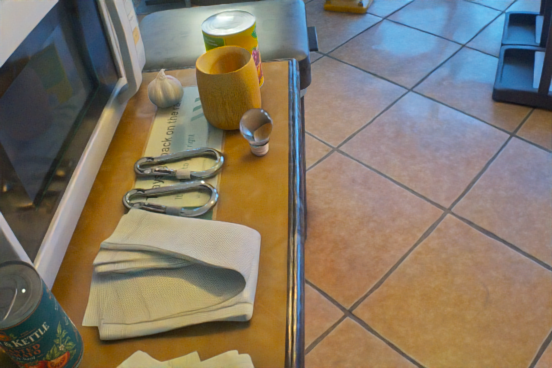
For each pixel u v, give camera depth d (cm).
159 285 45.6
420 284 117.9
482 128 162.4
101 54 64.0
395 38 222.3
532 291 107.6
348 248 132.3
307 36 108.8
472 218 131.8
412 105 179.9
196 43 110.0
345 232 137.2
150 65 105.1
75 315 44.8
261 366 38.2
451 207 137.1
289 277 45.5
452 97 179.8
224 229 48.8
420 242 129.2
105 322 42.7
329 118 181.7
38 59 50.2
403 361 101.3
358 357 104.6
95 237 53.3
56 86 53.9
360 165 158.7
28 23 45.3
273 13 116.9
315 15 253.2
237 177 58.3
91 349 41.4
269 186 56.2
